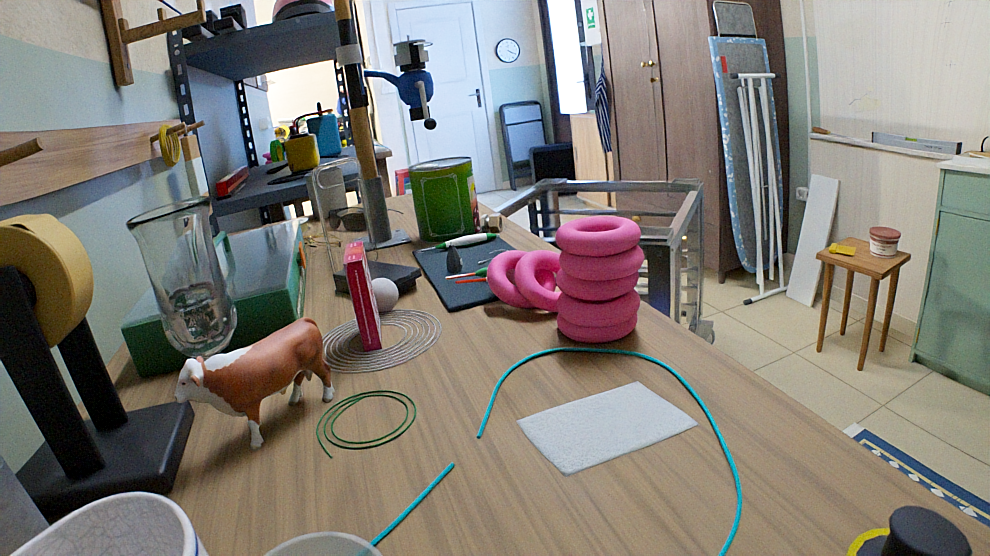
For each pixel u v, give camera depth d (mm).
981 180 1260
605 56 3072
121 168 648
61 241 283
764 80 2145
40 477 298
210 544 268
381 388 431
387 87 4888
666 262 1253
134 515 198
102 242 595
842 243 1786
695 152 2517
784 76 2336
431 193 781
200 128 1256
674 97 2557
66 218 501
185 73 1025
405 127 5076
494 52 5115
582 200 4692
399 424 379
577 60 4541
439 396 410
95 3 624
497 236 774
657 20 2486
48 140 445
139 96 799
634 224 440
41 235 267
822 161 2128
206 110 1348
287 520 290
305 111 7799
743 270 2742
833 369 1731
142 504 197
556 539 259
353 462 341
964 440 1223
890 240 1553
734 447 302
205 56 1094
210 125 1381
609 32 2960
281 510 298
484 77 5156
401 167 5197
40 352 270
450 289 607
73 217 519
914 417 1366
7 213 390
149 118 849
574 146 4372
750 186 2320
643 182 1939
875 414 1436
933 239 1460
